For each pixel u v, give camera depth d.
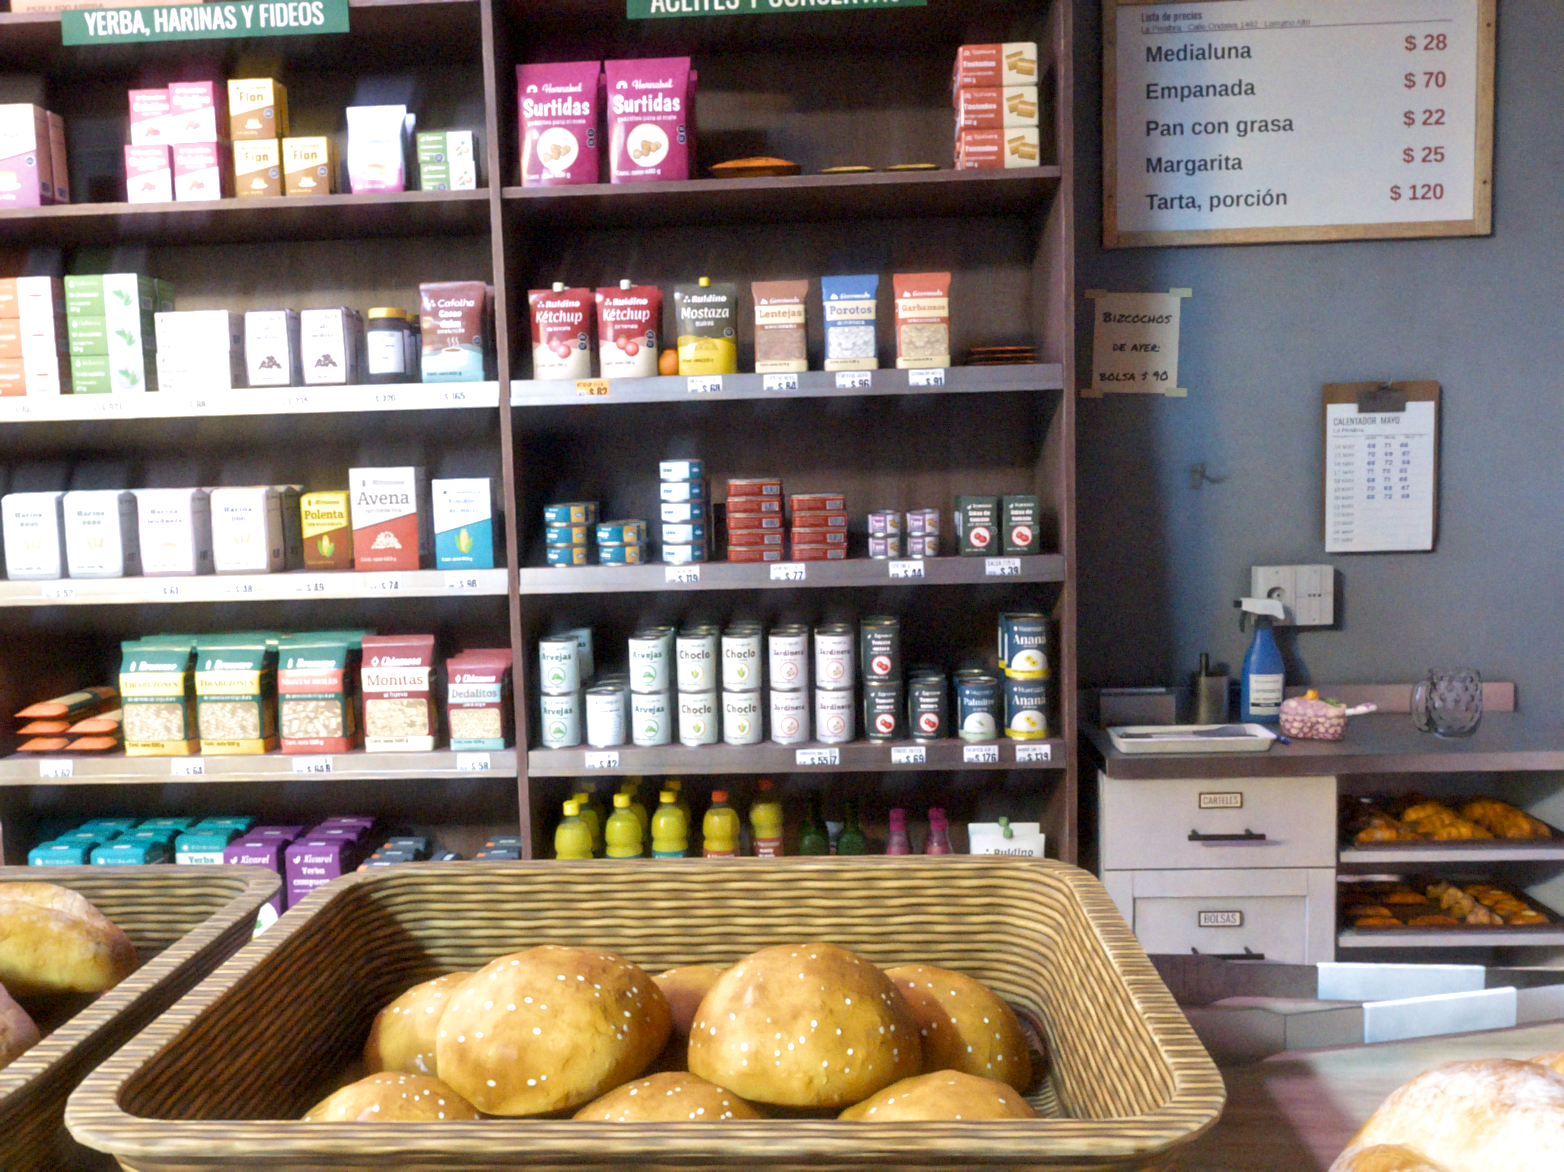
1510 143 2.519
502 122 2.286
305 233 2.548
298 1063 0.588
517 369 2.352
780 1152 0.412
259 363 2.329
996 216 2.566
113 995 0.545
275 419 2.675
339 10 2.243
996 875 0.688
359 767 2.375
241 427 2.680
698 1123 0.426
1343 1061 0.632
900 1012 0.550
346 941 0.666
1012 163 2.233
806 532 2.312
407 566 2.353
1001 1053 0.583
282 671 2.393
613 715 2.369
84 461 2.703
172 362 2.337
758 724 2.368
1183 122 2.535
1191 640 2.643
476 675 2.383
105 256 2.659
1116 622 2.646
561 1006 0.536
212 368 2.334
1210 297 2.575
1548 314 2.547
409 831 2.747
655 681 2.356
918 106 2.552
